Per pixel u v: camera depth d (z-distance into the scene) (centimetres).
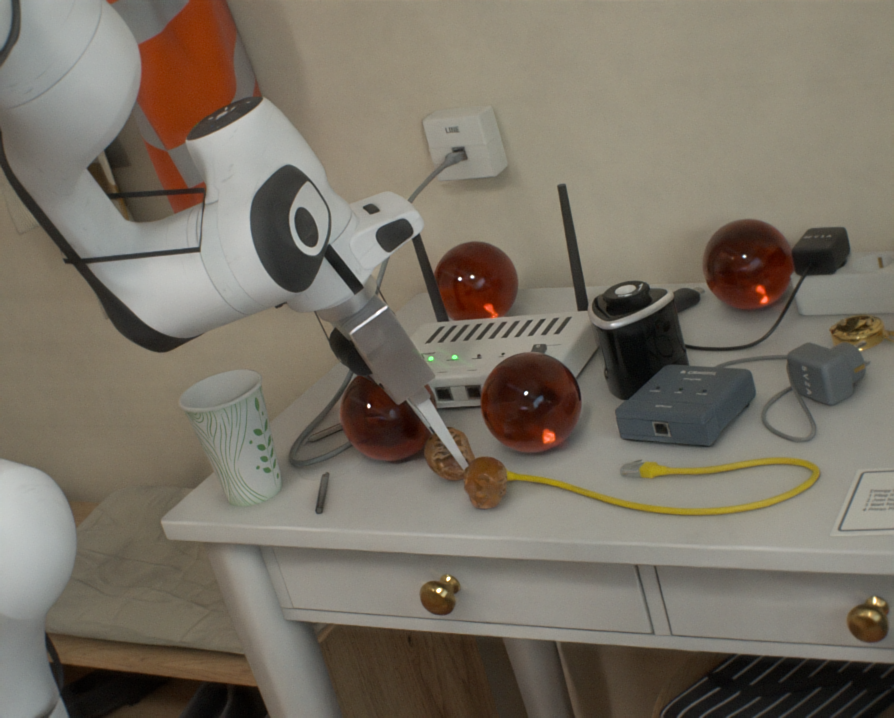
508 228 207.9
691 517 151.7
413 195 194.3
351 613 176.3
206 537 175.0
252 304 144.8
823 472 152.6
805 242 178.5
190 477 252.1
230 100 203.6
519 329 186.9
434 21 199.9
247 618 181.3
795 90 183.4
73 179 134.7
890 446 153.5
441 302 194.5
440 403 182.7
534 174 202.9
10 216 245.7
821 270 177.4
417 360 158.5
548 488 162.8
